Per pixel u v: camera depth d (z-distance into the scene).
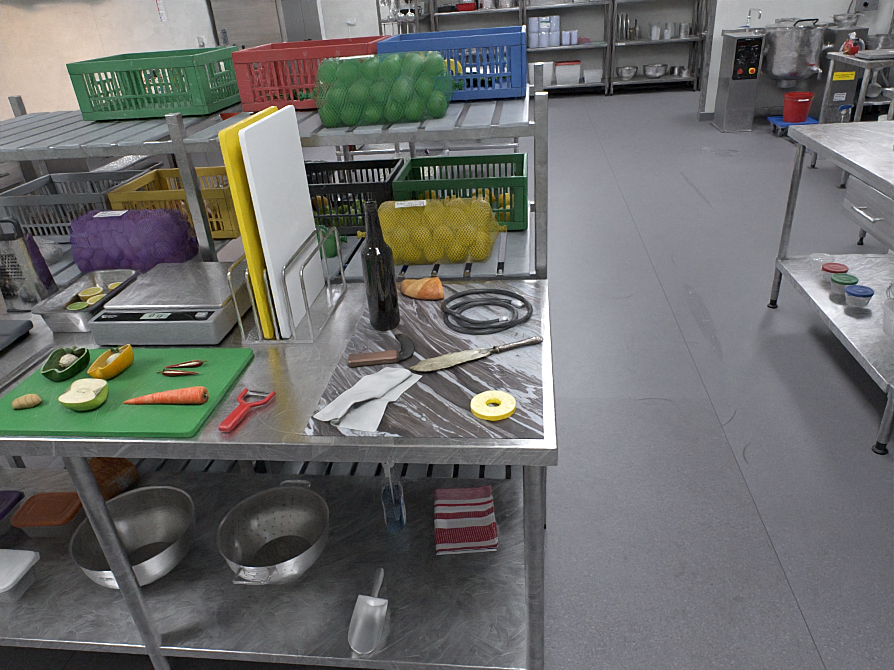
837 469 2.251
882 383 2.249
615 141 6.888
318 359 1.360
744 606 1.797
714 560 1.943
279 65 1.811
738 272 3.745
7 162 3.764
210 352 1.394
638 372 2.884
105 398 1.231
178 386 1.278
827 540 1.980
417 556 1.687
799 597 1.810
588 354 3.052
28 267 1.644
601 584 1.895
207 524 1.846
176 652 1.502
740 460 2.326
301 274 1.357
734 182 5.294
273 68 1.817
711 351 2.998
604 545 2.024
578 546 2.028
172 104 1.897
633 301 3.510
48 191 2.359
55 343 1.515
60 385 1.314
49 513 1.825
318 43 2.039
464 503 1.835
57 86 4.947
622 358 2.999
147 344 1.458
